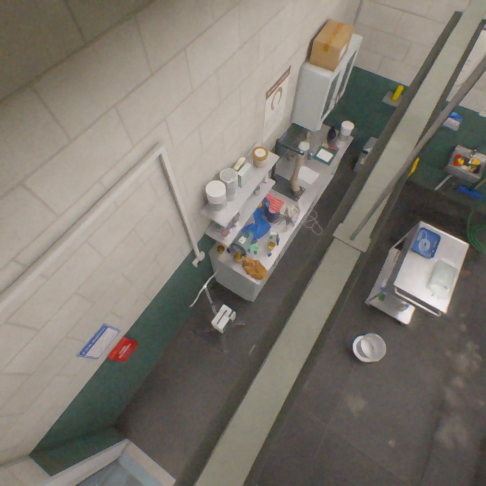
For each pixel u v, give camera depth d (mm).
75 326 1669
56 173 1082
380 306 3606
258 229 3208
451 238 3234
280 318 489
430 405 3308
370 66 3668
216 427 421
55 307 1444
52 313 1448
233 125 2102
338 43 2473
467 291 3890
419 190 4587
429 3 2941
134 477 2990
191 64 1410
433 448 3137
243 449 366
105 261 1606
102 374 2303
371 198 531
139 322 2417
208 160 2044
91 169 1210
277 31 1969
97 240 1463
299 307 444
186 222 2156
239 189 2452
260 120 2480
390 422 3229
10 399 1510
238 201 2401
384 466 3064
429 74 684
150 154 1447
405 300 3140
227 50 1599
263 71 2082
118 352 2255
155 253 2059
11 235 1054
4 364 1348
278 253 3103
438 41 829
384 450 3119
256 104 2255
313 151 3720
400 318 3547
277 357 412
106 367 2302
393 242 4185
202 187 2175
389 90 3765
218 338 3580
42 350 1526
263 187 2904
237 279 3231
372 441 3151
